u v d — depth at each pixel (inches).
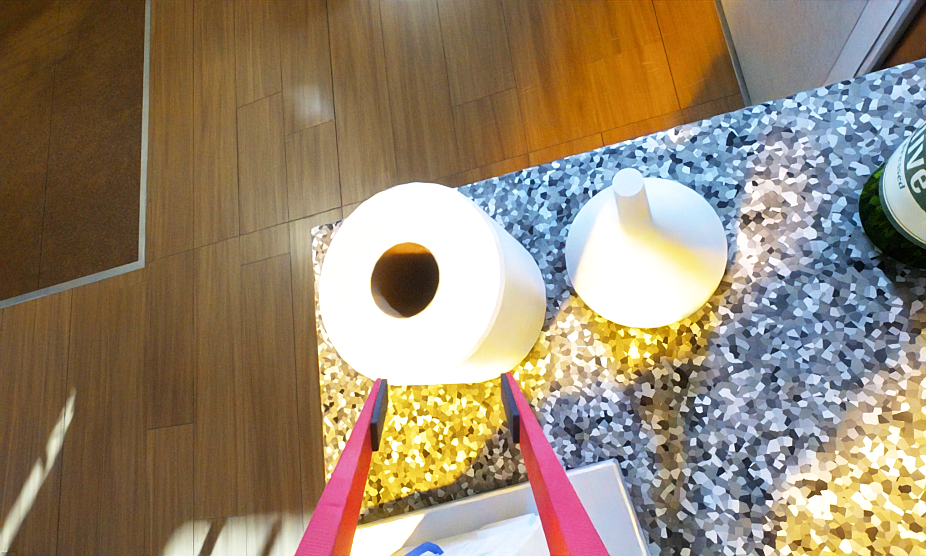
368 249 11.11
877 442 10.57
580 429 12.60
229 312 62.98
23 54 89.58
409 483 13.83
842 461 10.71
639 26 51.77
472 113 56.51
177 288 66.70
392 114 60.18
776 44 36.66
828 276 11.41
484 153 55.08
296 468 55.73
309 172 62.81
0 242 81.62
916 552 10.04
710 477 11.47
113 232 72.94
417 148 58.11
